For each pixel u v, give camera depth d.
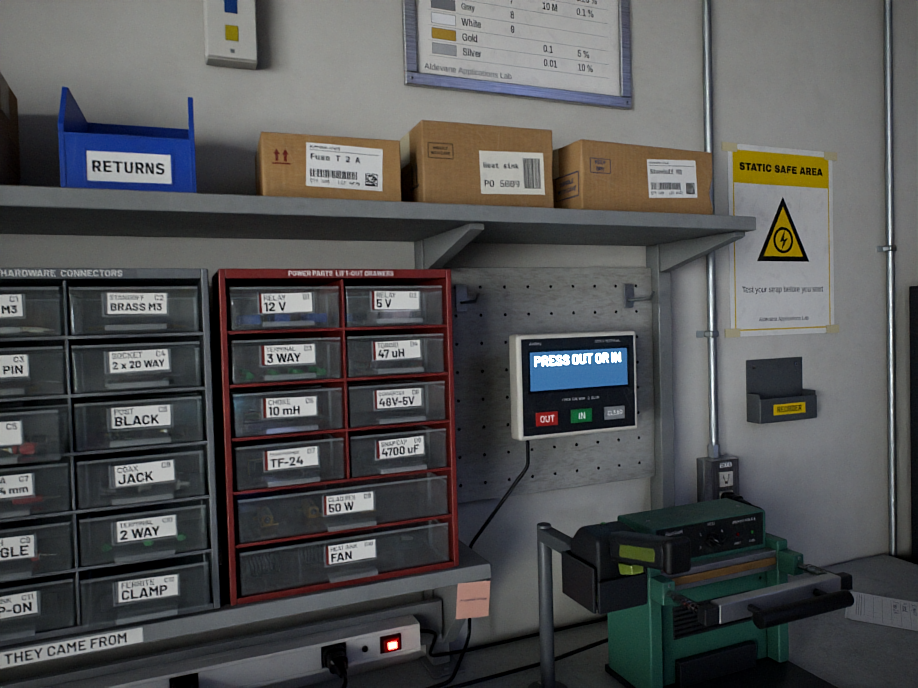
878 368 1.609
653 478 1.336
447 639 1.099
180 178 0.806
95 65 0.979
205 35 1.004
